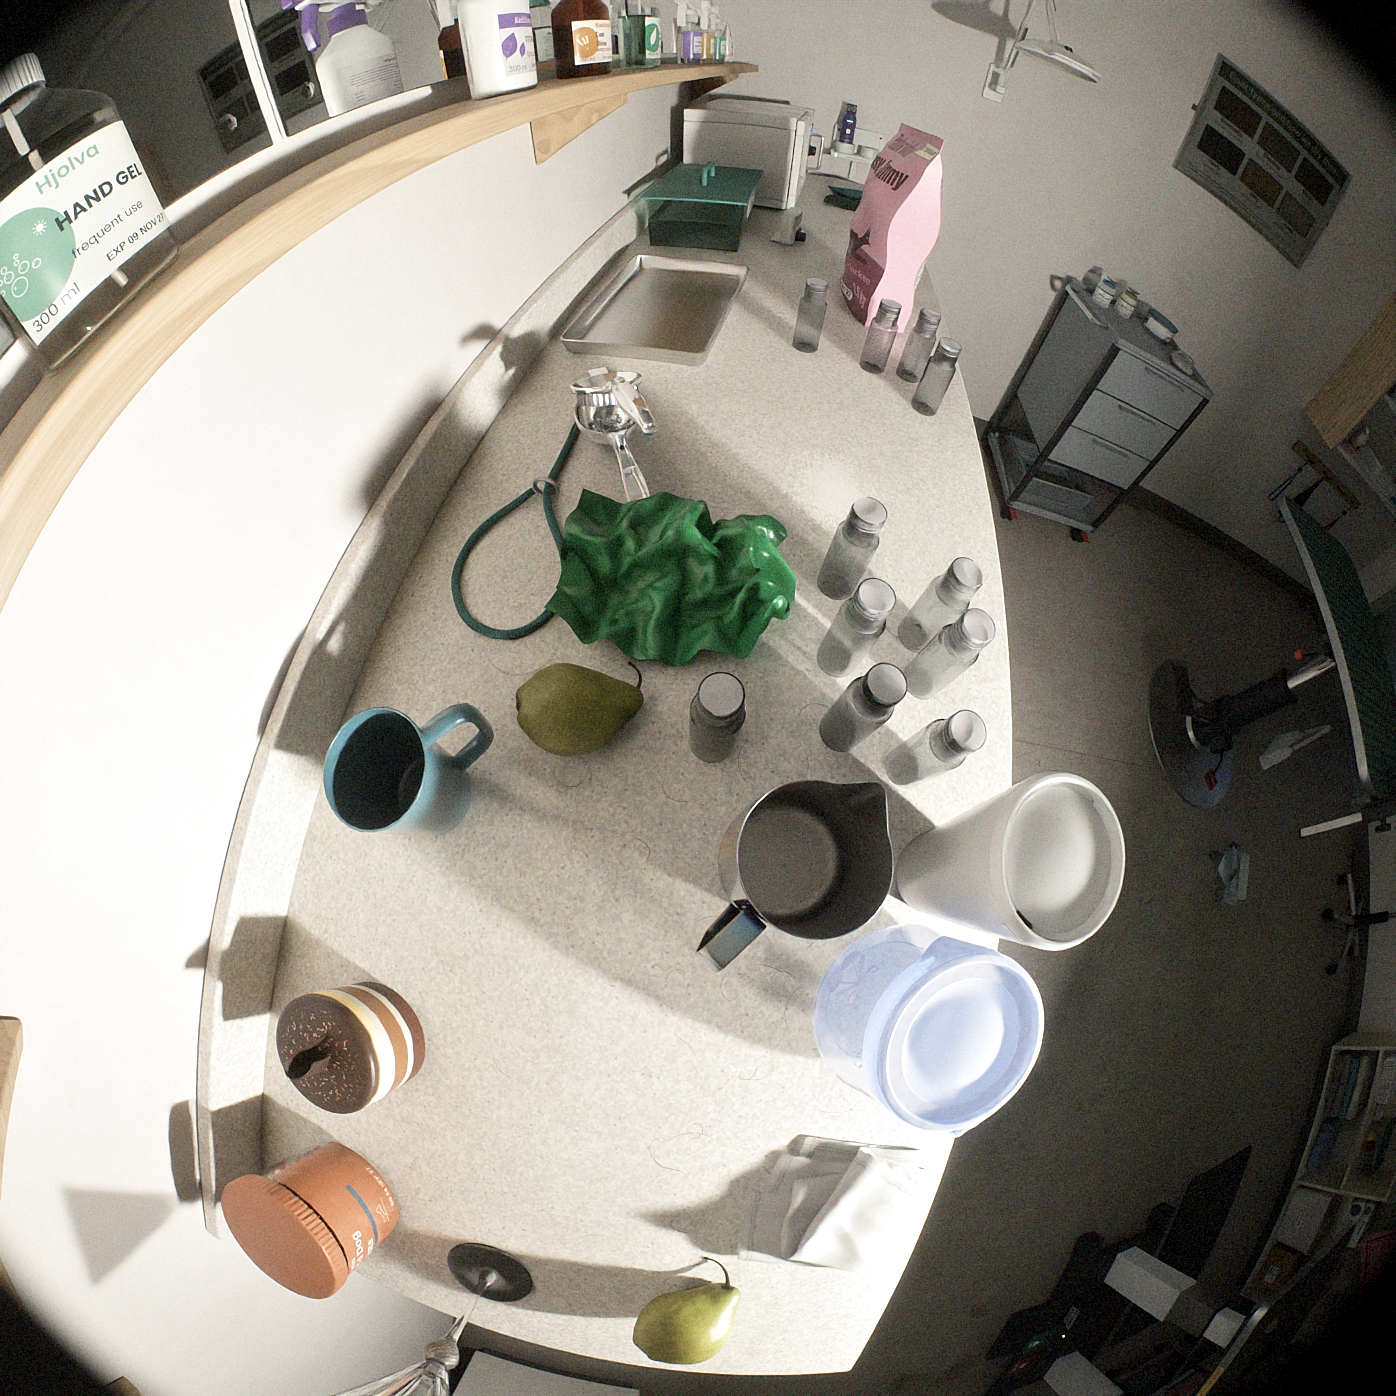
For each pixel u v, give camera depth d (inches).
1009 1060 7.48
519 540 17.37
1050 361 47.52
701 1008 11.89
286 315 8.43
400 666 15.48
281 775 11.92
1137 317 38.96
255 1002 10.15
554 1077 10.98
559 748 12.74
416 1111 10.16
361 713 11.17
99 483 5.14
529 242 17.98
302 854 12.96
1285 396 33.95
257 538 10.28
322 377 10.66
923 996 8.16
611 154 21.00
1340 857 40.97
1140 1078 34.21
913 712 15.12
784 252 27.78
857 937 12.61
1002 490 66.07
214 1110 7.17
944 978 8.27
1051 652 55.72
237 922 9.91
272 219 3.62
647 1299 7.77
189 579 8.31
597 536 15.32
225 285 3.55
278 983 11.23
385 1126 9.81
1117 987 39.57
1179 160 17.96
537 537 17.41
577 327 22.11
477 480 18.56
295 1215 5.26
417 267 12.31
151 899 7.38
